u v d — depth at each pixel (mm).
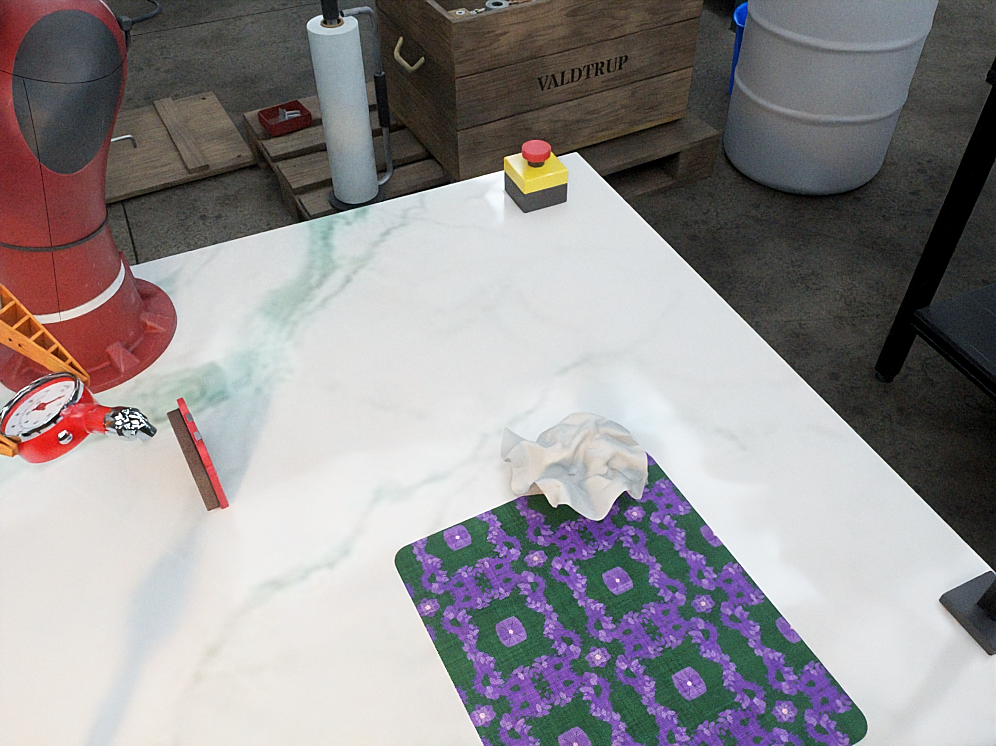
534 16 2087
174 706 715
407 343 1025
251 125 2578
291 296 1087
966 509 1752
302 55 3229
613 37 2239
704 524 838
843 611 773
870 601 780
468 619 768
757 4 2320
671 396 961
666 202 2531
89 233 893
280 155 2465
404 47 2314
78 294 924
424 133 2404
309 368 996
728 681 726
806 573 801
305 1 3583
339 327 1046
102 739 696
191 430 834
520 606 777
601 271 1119
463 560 811
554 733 696
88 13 821
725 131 2658
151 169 2620
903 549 818
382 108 2191
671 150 2476
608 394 964
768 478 879
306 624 767
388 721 705
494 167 2318
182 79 3098
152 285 1088
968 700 715
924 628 761
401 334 1036
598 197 1239
